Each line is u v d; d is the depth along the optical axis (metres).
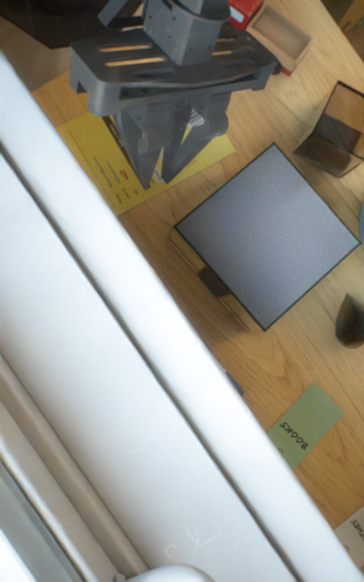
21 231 0.322
